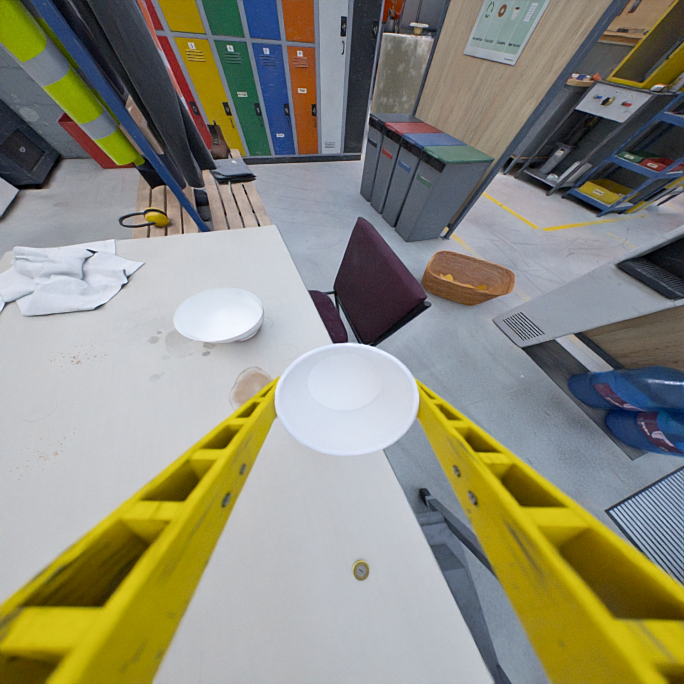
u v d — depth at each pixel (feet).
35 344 1.250
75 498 0.894
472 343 4.198
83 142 6.331
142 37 1.669
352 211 6.630
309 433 0.301
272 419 0.283
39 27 1.532
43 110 6.144
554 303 3.329
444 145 4.325
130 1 1.553
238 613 0.757
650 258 2.523
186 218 3.526
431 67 4.744
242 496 0.935
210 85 5.839
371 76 6.538
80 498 0.895
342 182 7.685
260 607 0.768
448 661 0.731
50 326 1.320
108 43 1.681
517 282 5.303
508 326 4.198
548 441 3.287
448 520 2.125
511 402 3.589
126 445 1.009
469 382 3.737
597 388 3.344
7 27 1.445
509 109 3.768
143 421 1.069
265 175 7.575
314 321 1.477
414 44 7.578
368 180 6.483
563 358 4.135
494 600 2.337
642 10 6.139
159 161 2.336
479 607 1.883
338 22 5.428
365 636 0.748
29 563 0.788
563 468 3.096
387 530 0.906
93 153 6.613
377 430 0.318
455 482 0.196
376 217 6.532
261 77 5.952
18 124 5.966
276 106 6.597
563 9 2.867
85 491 0.909
